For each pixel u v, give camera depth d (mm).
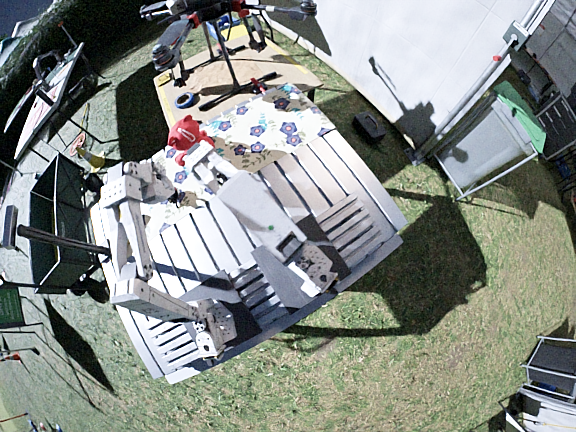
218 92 912
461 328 1038
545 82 1629
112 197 195
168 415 868
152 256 481
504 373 858
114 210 201
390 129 1426
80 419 655
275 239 290
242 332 387
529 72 1926
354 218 458
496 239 1204
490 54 464
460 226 1237
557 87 1353
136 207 216
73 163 993
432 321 1069
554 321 897
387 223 496
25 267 1081
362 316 1089
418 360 1000
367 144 1398
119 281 178
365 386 971
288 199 512
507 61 401
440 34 624
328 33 1307
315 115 573
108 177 202
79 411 696
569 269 1045
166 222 496
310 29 1430
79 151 1123
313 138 558
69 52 1036
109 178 202
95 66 1987
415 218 1239
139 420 815
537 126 548
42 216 857
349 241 485
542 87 1794
